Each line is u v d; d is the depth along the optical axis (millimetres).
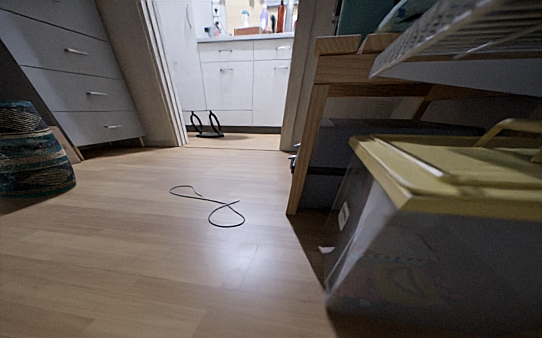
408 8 278
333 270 411
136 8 1089
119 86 1325
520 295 356
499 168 165
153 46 1212
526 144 276
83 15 1049
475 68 287
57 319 315
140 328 302
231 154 1432
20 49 869
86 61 1113
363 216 617
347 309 332
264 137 2260
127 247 477
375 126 460
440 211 128
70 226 561
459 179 130
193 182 893
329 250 469
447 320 315
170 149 1597
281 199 730
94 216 612
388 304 326
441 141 299
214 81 2175
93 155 1391
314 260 438
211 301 345
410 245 413
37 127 635
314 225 569
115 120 1356
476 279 390
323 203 626
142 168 1097
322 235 524
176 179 930
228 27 2116
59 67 1009
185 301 344
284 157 1349
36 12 887
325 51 323
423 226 565
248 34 1870
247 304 340
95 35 1123
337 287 372
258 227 558
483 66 284
